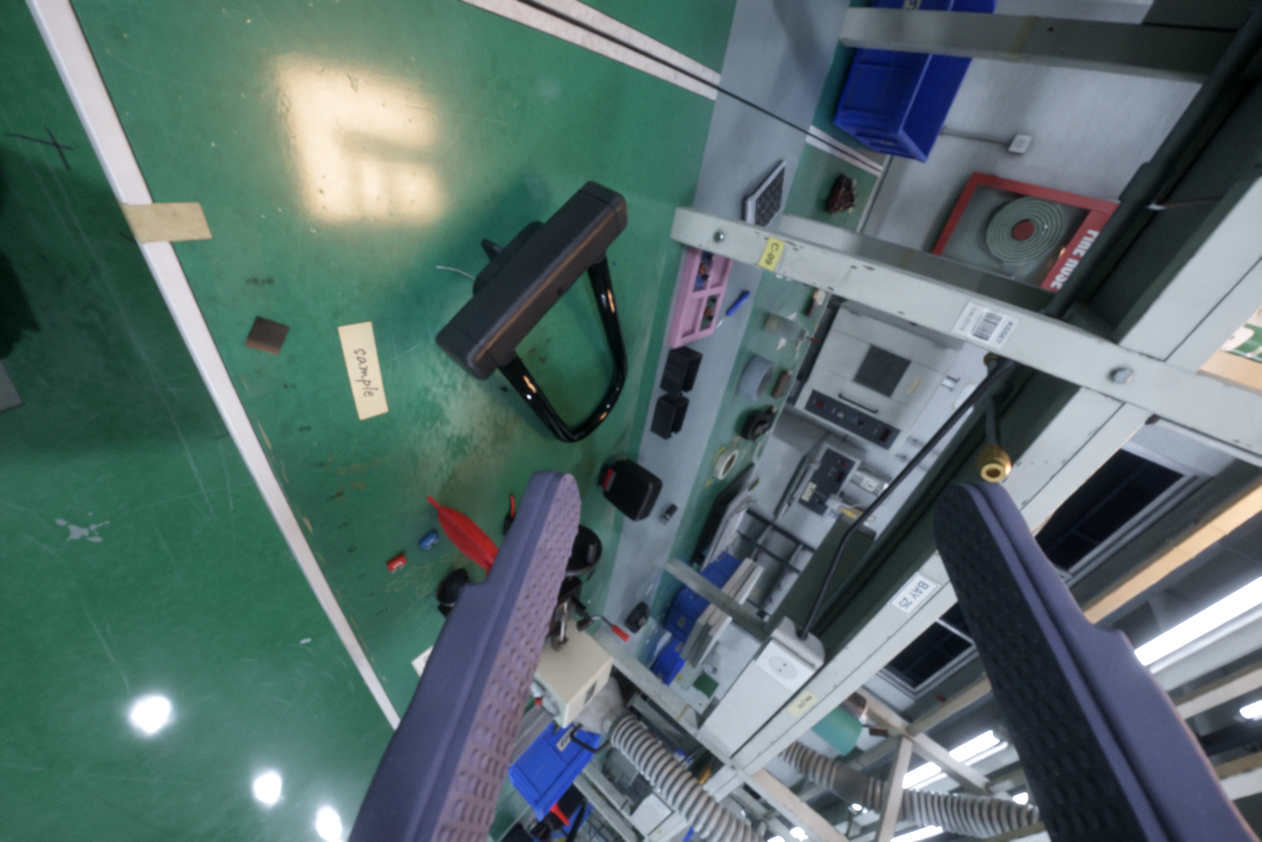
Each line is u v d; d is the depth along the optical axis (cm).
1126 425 32.6
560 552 12.2
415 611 50.0
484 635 9.0
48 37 14.3
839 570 98.2
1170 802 5.5
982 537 9.5
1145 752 6.0
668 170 46.3
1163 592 250.4
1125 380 31.2
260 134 20.3
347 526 36.7
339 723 169.4
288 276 24.5
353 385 31.0
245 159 20.4
